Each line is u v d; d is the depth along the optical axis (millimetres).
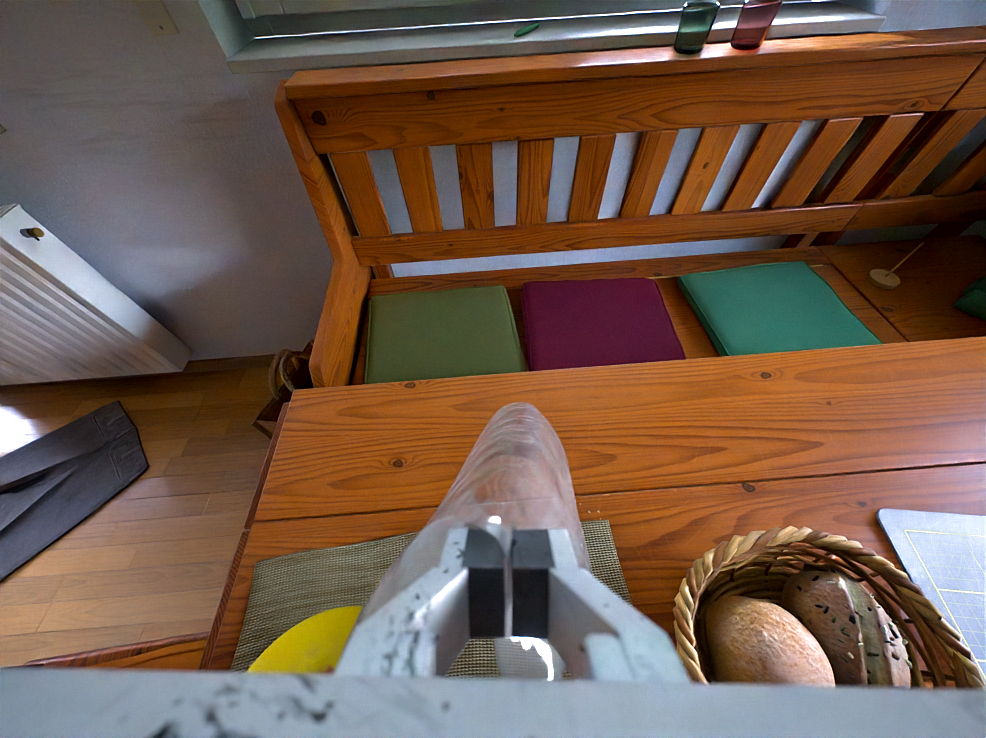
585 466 392
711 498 368
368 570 337
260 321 1242
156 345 1139
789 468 383
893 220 957
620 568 331
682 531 350
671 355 809
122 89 697
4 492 1158
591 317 878
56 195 851
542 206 864
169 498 1133
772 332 826
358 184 790
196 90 707
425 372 798
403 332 863
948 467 378
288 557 345
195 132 765
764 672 241
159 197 872
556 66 636
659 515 360
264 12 689
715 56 638
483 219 882
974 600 307
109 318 1006
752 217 919
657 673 51
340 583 332
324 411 445
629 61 638
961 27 687
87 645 917
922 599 264
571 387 453
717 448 399
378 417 437
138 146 779
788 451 394
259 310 1199
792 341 810
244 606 327
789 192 880
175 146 784
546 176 805
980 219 975
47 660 543
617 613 61
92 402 1361
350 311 863
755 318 852
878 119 814
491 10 747
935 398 426
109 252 984
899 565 327
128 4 605
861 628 257
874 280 943
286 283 1114
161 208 894
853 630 255
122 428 1281
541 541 84
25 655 910
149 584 994
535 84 662
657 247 1101
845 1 750
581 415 429
